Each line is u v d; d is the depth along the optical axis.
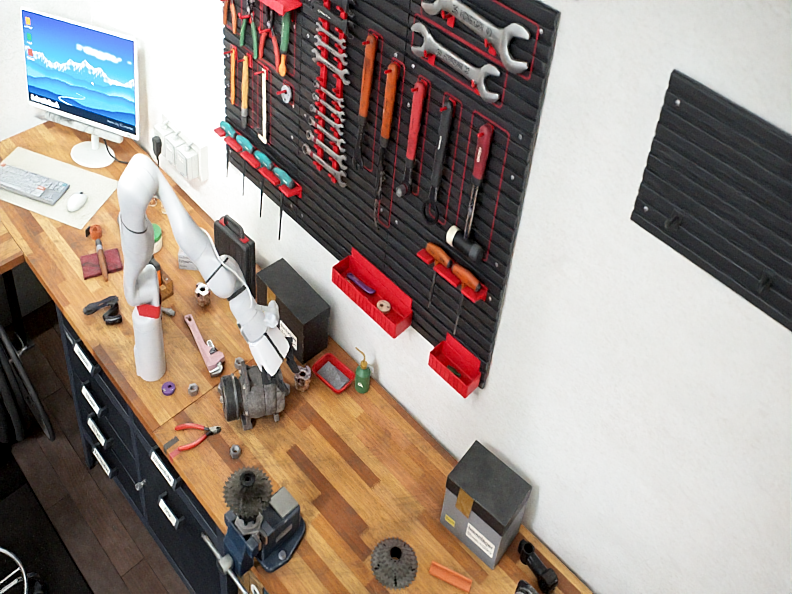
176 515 2.473
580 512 2.042
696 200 1.475
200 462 2.214
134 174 1.860
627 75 1.528
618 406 1.827
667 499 1.806
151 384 2.390
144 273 2.222
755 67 1.332
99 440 2.747
